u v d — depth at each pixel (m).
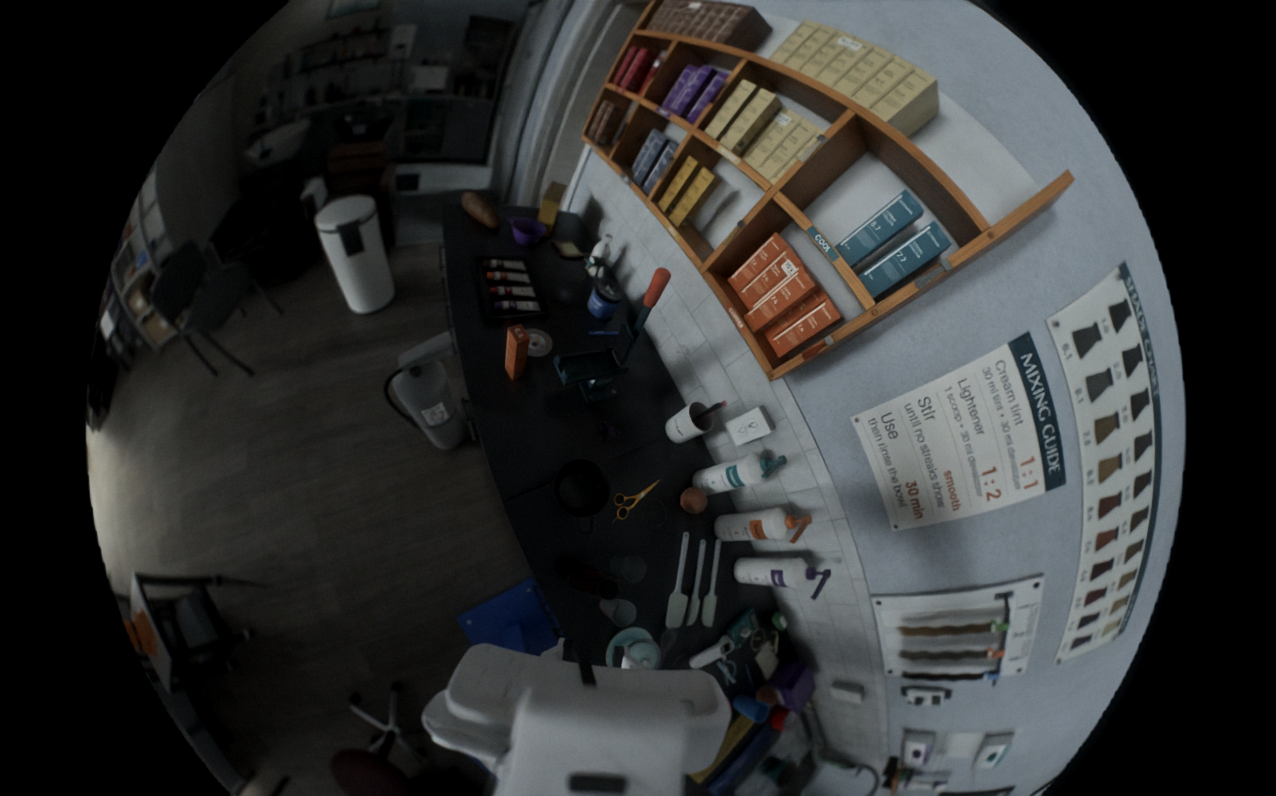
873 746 0.364
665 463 0.723
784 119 0.276
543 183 1.456
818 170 0.285
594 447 0.637
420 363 0.676
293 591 0.513
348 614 0.647
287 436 0.721
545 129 1.073
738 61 0.233
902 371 0.354
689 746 0.089
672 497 0.691
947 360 0.279
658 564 0.597
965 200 0.117
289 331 0.810
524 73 0.910
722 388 0.714
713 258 0.481
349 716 0.383
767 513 0.579
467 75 1.160
